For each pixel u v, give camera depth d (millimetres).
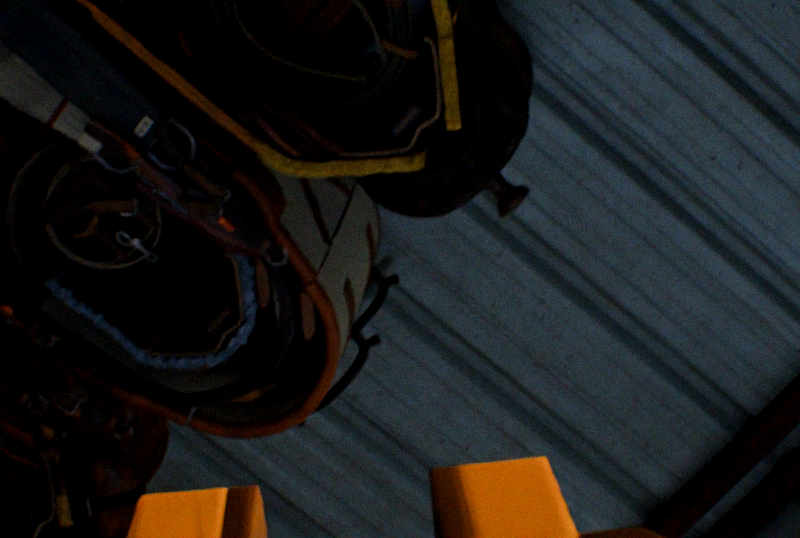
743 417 4179
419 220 4055
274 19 3857
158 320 3567
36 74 3162
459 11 3239
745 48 3829
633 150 3973
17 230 3438
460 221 4042
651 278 4043
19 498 3771
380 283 3843
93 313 3419
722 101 3878
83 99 3139
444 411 4218
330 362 3384
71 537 3736
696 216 4012
